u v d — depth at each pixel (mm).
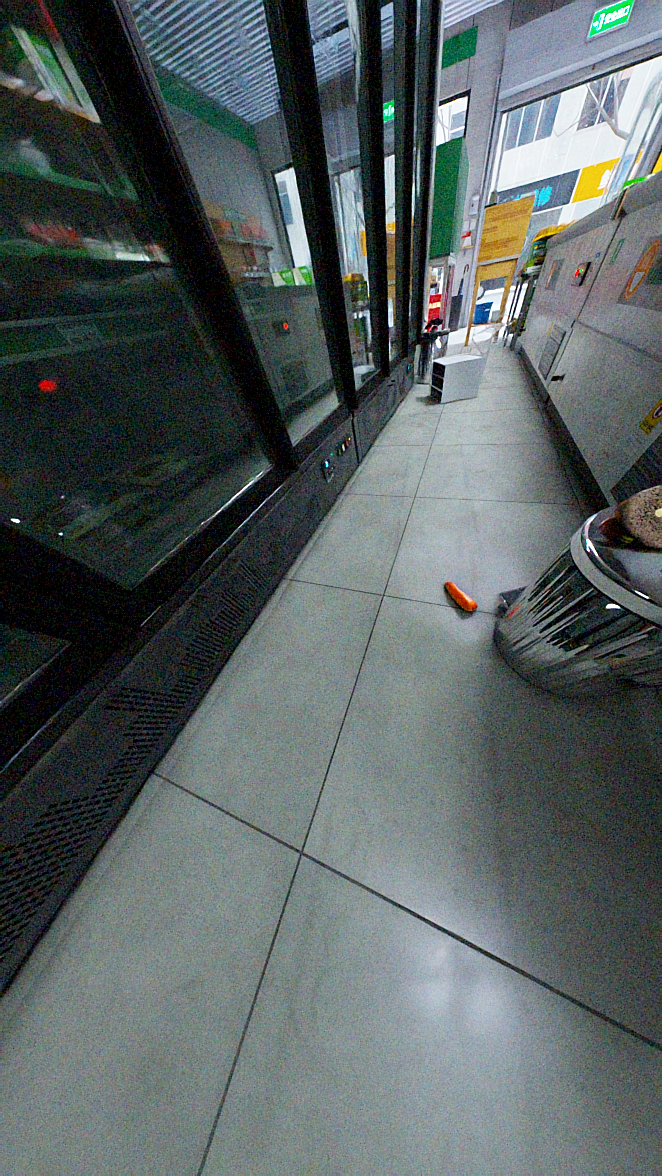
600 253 1136
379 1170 255
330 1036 306
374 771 472
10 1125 295
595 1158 247
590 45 2670
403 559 838
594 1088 267
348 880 387
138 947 370
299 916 370
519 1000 305
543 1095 268
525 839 391
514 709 509
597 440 878
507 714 505
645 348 725
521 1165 249
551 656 425
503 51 2913
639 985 302
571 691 471
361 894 376
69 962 369
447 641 625
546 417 1465
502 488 1039
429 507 1017
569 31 2645
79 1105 298
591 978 308
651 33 2564
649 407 666
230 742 537
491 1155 253
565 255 1650
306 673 617
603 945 322
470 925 345
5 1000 354
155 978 350
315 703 567
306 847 416
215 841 436
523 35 2714
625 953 316
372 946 344
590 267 1216
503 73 2889
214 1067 302
